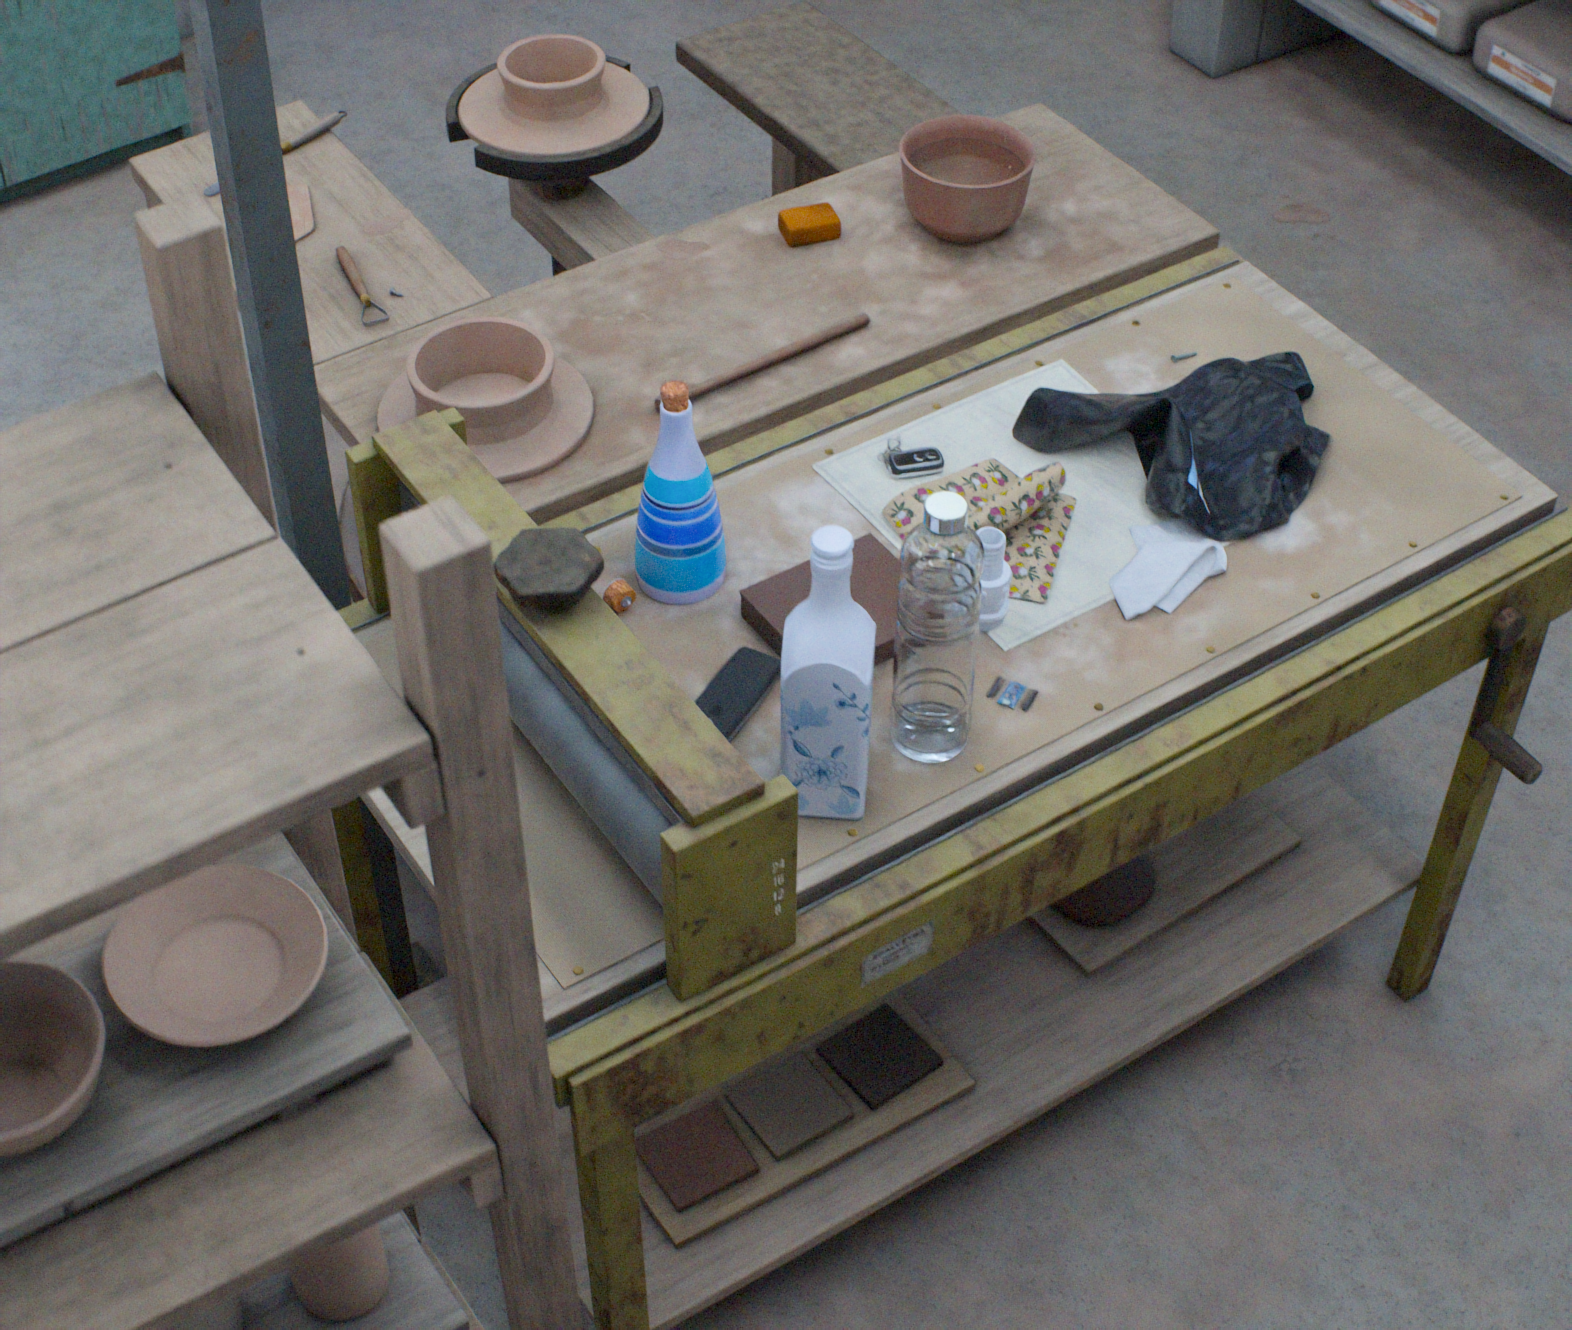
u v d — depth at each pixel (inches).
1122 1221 108.22
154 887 47.07
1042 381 101.60
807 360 105.13
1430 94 182.65
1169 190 171.18
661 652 89.31
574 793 80.61
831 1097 101.73
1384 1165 110.35
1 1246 56.74
